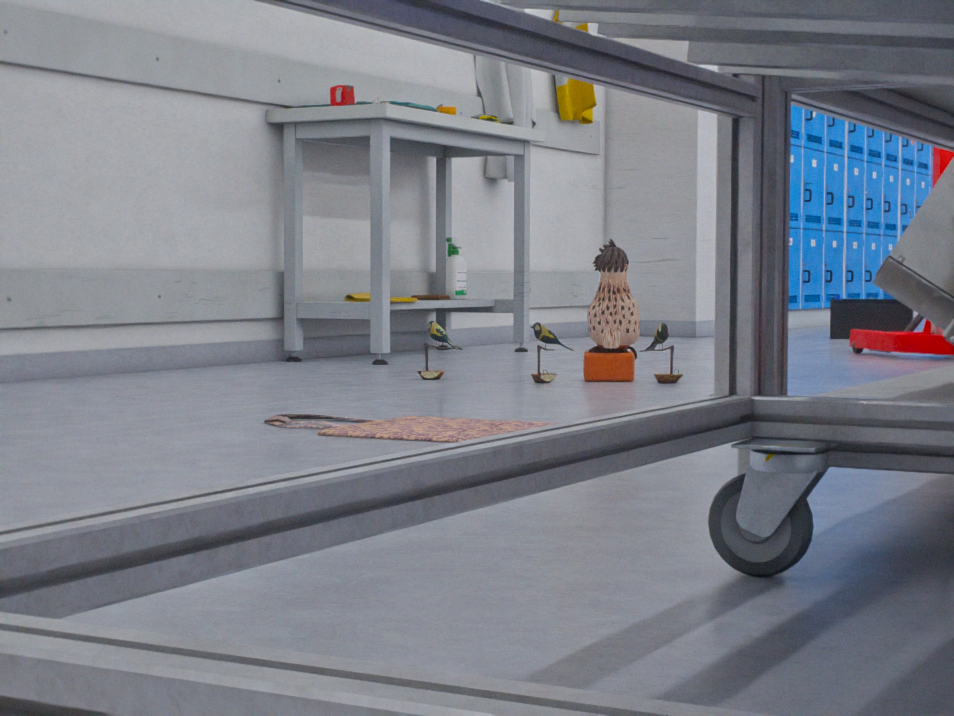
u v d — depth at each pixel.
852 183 9.405
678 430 1.447
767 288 1.642
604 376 4.371
